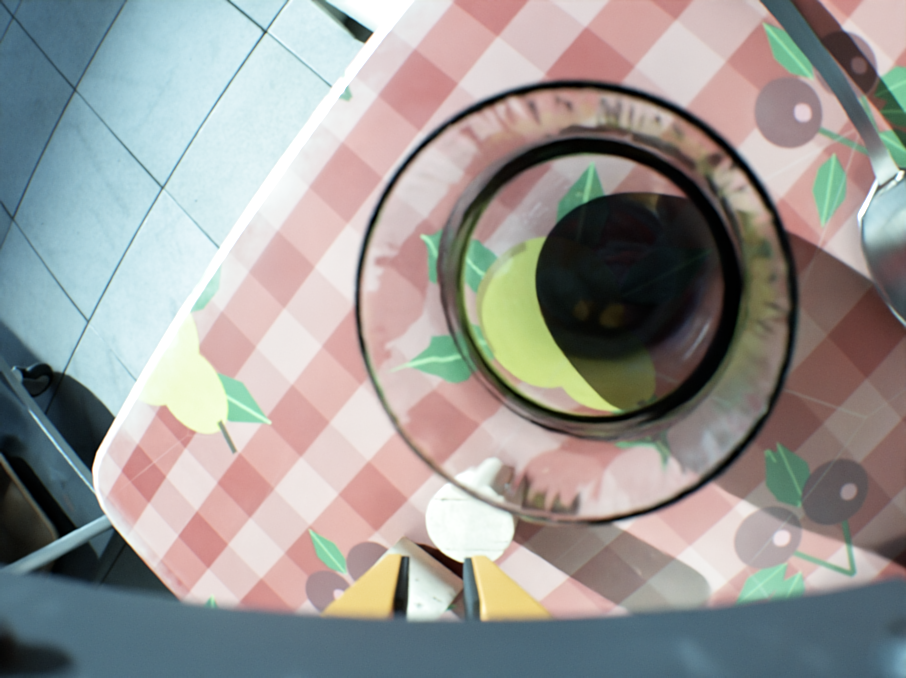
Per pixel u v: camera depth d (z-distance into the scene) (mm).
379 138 171
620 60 151
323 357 186
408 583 142
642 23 148
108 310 1153
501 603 115
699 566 164
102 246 1137
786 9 128
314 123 176
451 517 157
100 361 1179
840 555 152
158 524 216
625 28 149
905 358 141
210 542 209
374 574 132
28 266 1209
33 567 839
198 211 1061
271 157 1008
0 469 1123
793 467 154
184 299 1096
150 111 1063
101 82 1088
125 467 216
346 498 191
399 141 170
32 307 1222
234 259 189
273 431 194
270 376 192
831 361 147
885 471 146
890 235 137
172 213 1078
